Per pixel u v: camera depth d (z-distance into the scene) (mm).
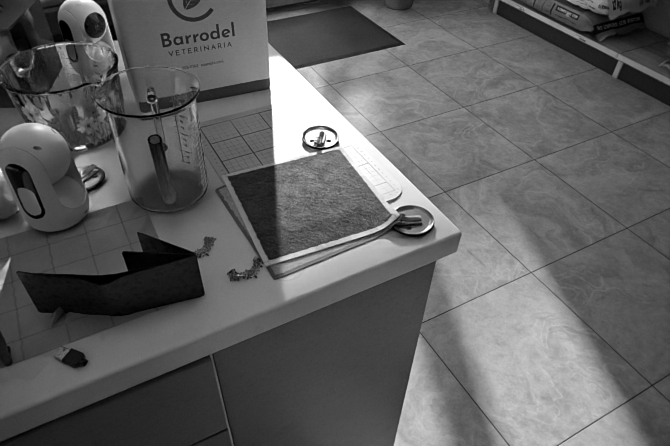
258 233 665
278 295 601
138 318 574
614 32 2979
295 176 751
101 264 628
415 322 811
